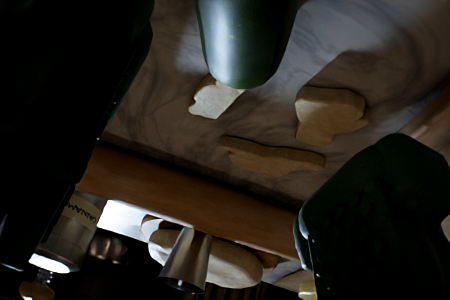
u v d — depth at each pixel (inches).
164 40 10.27
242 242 15.29
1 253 2.25
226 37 7.02
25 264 2.30
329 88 10.15
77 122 2.08
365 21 8.35
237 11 6.38
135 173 14.72
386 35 8.50
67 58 2.32
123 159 14.90
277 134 12.33
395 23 8.21
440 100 9.12
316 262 3.60
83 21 2.47
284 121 11.73
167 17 9.62
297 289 24.02
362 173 3.47
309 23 8.74
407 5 7.83
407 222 3.16
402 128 10.53
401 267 2.82
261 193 15.75
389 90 9.73
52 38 2.45
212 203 14.82
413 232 3.11
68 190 2.08
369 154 3.50
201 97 11.03
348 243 3.31
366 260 3.10
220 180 15.73
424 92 9.50
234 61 7.62
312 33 8.94
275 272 23.30
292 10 6.79
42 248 15.82
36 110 2.02
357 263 3.14
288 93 10.71
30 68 2.20
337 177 3.68
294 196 15.27
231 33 6.87
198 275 15.56
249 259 19.23
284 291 75.05
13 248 2.22
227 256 18.83
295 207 15.99
